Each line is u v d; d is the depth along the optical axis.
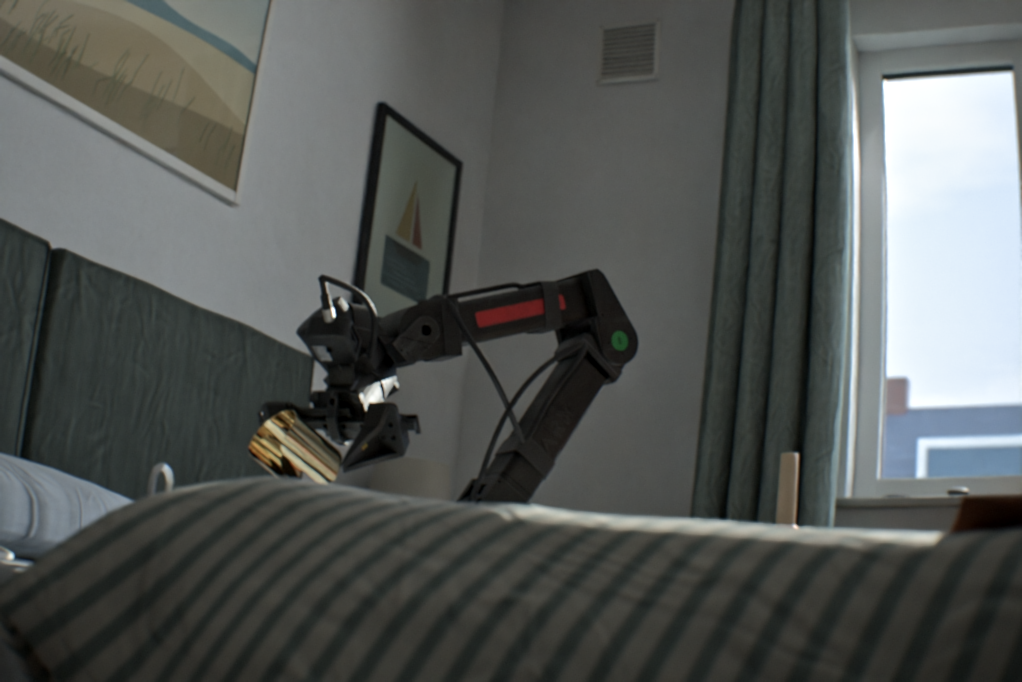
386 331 1.374
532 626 0.609
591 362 1.487
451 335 1.378
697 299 3.347
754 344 3.020
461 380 3.563
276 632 0.649
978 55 3.284
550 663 0.587
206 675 0.648
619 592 0.613
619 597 0.609
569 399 1.446
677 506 3.190
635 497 3.249
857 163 3.310
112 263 2.333
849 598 0.552
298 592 0.669
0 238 1.984
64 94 2.206
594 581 0.626
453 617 0.627
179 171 2.499
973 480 2.950
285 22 2.882
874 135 3.360
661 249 3.440
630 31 3.700
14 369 1.993
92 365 2.162
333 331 1.242
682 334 3.335
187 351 2.401
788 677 0.532
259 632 0.653
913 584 0.545
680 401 3.278
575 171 3.638
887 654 0.520
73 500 1.495
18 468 1.454
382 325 1.389
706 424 2.995
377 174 3.171
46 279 2.082
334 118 3.052
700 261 3.377
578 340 1.466
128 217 2.381
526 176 3.707
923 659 0.510
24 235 2.038
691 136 3.505
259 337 2.624
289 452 1.144
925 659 0.510
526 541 0.678
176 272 2.502
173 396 2.352
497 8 3.896
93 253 2.288
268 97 2.813
